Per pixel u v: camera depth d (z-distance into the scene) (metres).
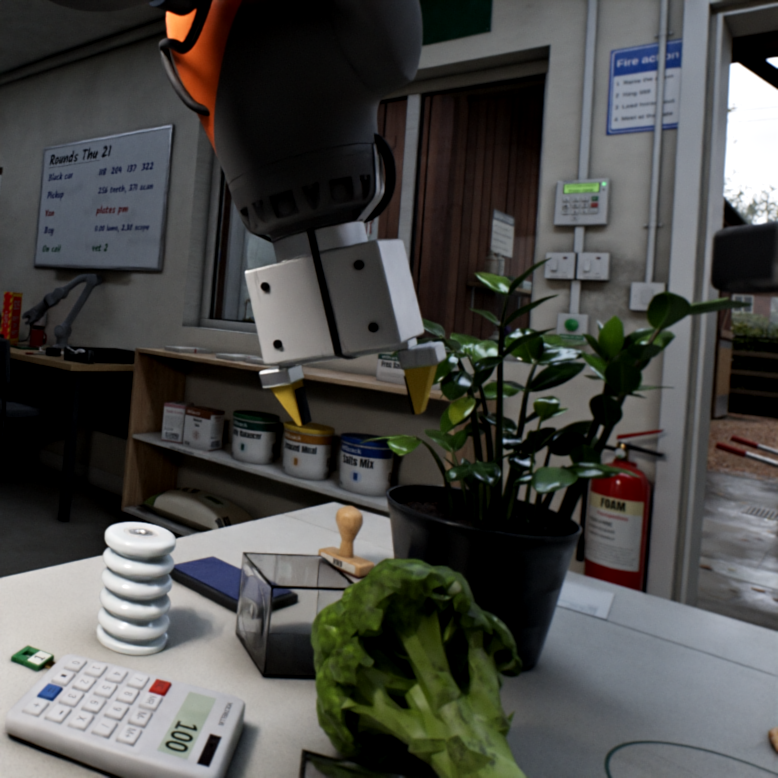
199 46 0.462
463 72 2.717
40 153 4.632
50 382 4.217
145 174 3.839
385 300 0.424
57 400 4.152
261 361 2.858
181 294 3.580
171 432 3.142
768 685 0.617
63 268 4.339
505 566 0.592
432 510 0.701
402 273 0.454
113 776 0.432
